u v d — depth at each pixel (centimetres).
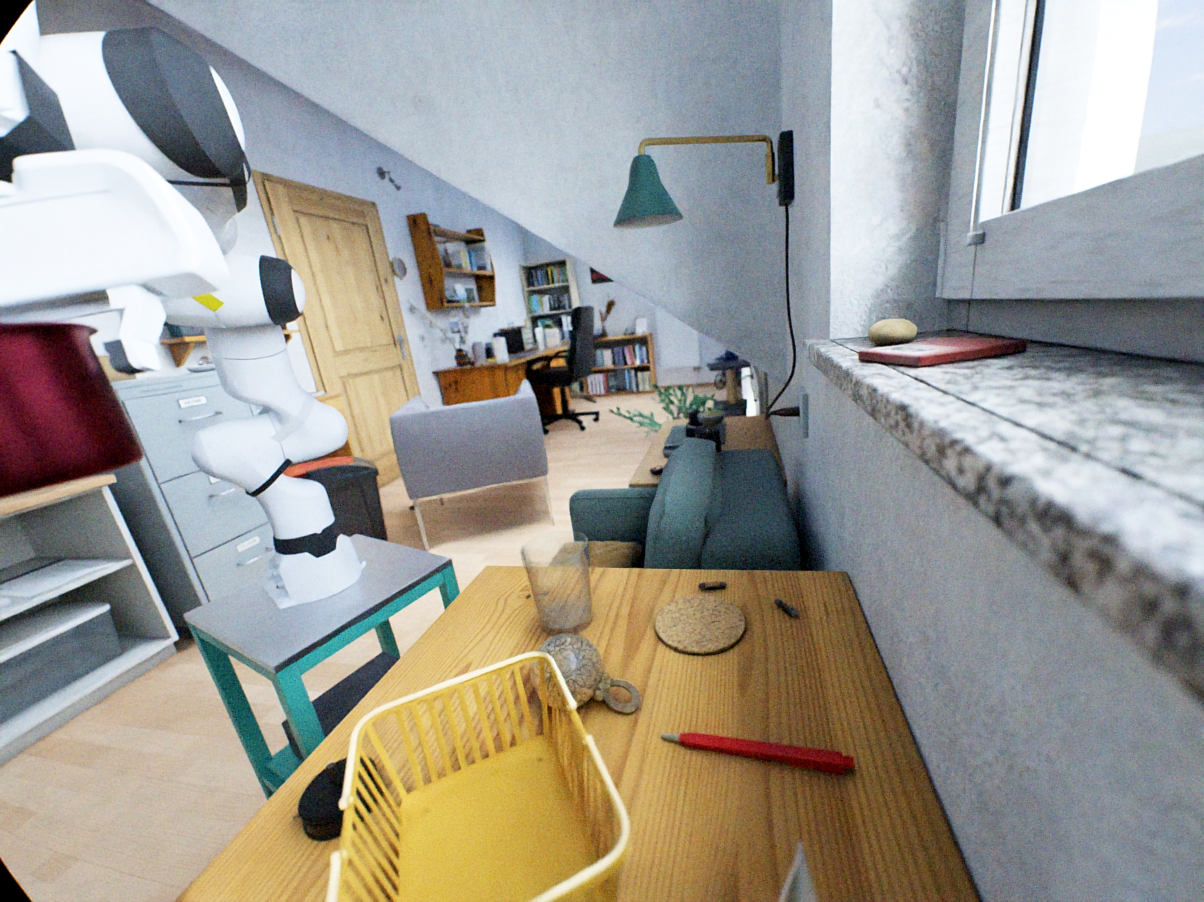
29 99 26.7
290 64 122.5
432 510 297.3
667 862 29.0
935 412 23.5
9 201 26.1
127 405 160.0
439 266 401.8
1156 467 14.7
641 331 594.2
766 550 70.6
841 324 60.9
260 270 68.8
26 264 26.1
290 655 80.0
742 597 54.2
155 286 28.5
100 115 33.9
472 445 231.5
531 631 52.5
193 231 28.5
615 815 24.4
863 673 41.4
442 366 437.1
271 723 140.8
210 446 83.3
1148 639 10.5
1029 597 20.3
